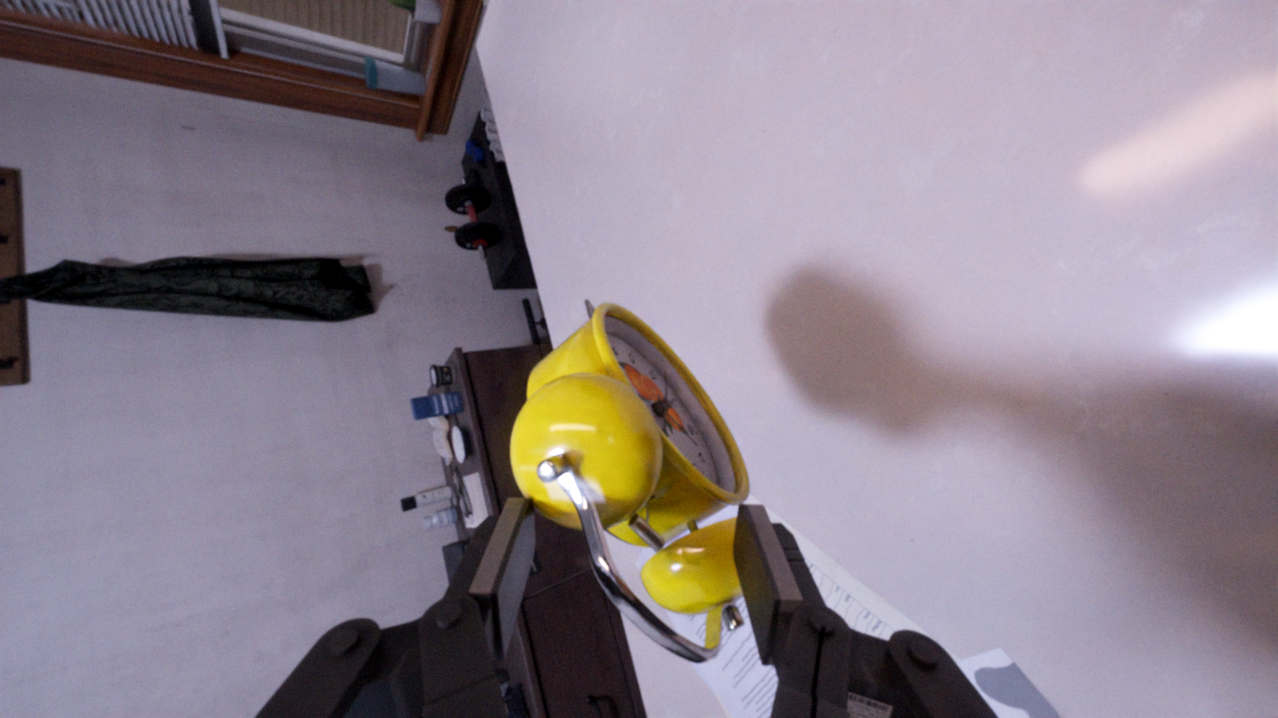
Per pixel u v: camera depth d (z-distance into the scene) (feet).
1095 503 0.775
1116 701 0.786
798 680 0.280
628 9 1.557
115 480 3.815
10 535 3.437
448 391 4.452
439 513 4.767
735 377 1.382
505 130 2.466
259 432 4.428
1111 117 0.705
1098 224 0.731
